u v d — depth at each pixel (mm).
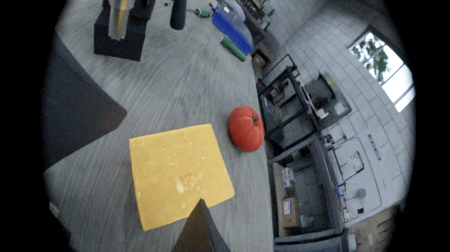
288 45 3303
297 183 1820
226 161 250
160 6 317
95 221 78
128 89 165
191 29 383
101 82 134
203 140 186
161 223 104
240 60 573
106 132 54
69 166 75
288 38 3382
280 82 2611
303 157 1806
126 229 99
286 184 1586
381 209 662
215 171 177
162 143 140
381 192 733
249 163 298
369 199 844
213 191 161
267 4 2818
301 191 1710
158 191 116
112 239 84
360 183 1013
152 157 126
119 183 115
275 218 1489
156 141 136
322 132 1755
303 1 2562
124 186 118
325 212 1286
